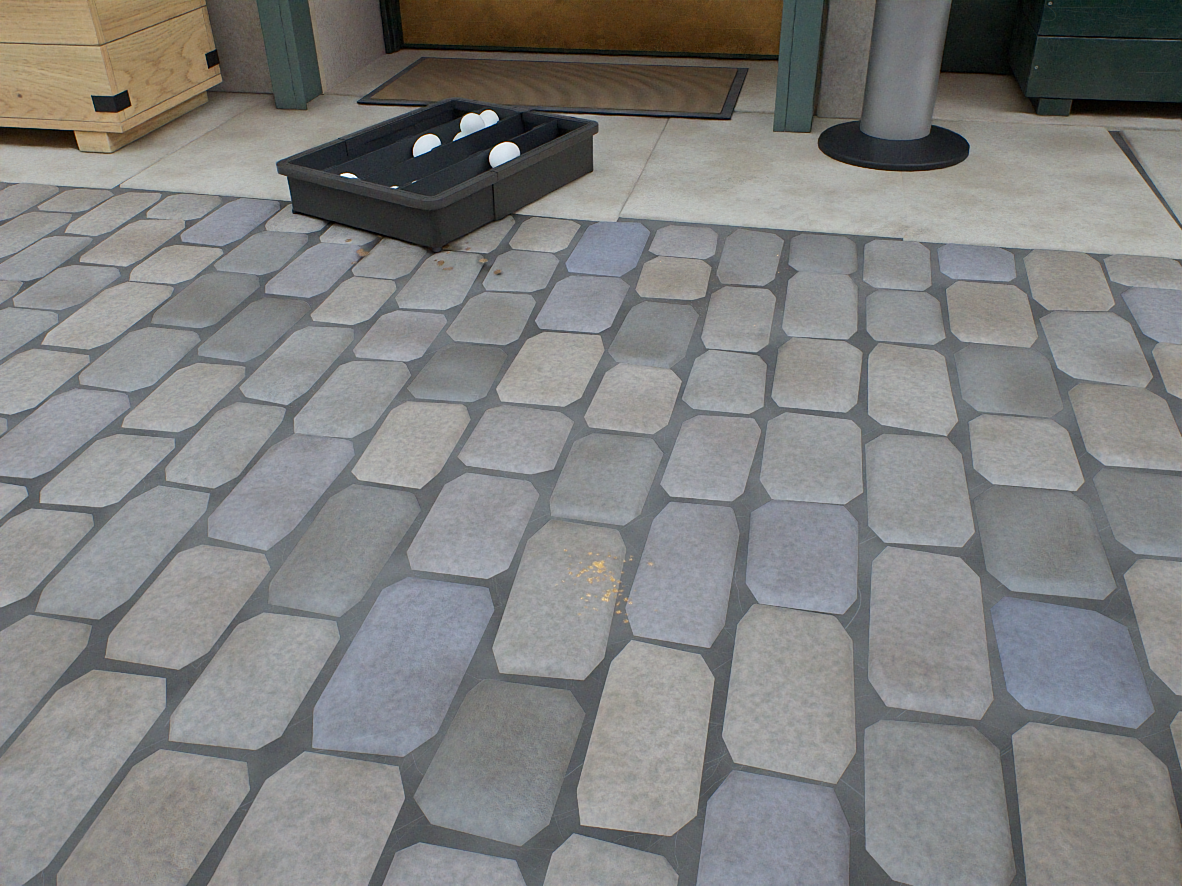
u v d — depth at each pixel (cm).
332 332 131.9
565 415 115.2
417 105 219.1
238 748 76.9
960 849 67.7
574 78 231.0
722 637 85.6
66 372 125.2
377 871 68.1
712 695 80.3
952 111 205.8
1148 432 108.6
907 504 99.1
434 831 70.6
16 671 83.0
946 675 80.6
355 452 109.8
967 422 112.2
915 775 72.9
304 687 81.4
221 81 221.3
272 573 93.6
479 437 110.5
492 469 106.7
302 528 99.0
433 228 150.7
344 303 139.2
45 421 115.1
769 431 111.0
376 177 158.4
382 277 147.1
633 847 69.2
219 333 132.4
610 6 243.4
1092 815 69.8
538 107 213.2
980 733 76.5
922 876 66.4
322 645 85.0
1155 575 89.8
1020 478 102.6
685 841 69.5
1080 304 134.7
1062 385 118.4
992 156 183.7
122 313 138.1
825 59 198.5
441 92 223.4
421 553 94.8
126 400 119.4
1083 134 193.1
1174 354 122.3
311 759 75.4
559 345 127.9
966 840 68.3
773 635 84.6
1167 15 187.7
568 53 253.4
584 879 66.7
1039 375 119.1
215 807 71.9
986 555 93.3
